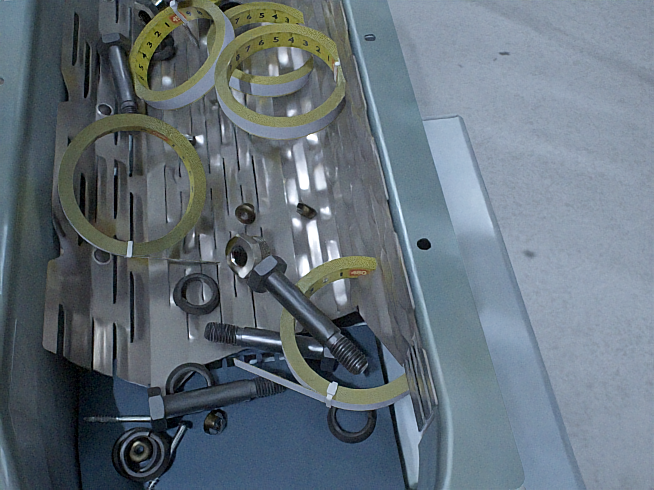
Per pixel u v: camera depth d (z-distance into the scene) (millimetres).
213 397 360
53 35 424
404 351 325
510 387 366
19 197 329
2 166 332
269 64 494
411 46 591
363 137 366
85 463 359
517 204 508
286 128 388
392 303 330
